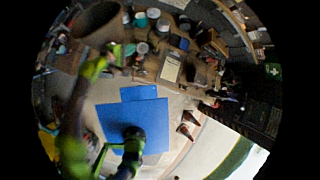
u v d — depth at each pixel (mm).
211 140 1853
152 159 1514
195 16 349
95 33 124
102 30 131
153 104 468
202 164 2195
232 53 498
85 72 125
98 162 207
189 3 240
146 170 1583
